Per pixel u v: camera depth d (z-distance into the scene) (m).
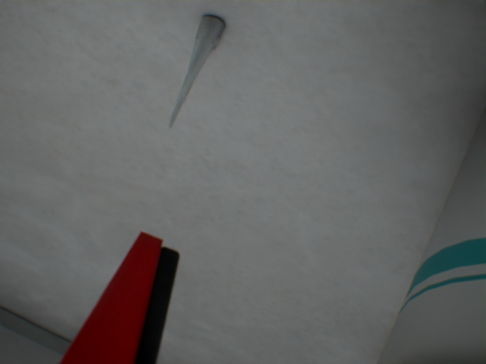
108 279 0.402
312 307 0.371
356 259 0.335
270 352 0.413
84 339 0.084
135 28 0.272
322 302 0.365
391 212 0.307
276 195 0.317
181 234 0.355
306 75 0.267
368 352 0.387
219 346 0.423
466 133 0.267
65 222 0.373
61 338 0.465
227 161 0.310
